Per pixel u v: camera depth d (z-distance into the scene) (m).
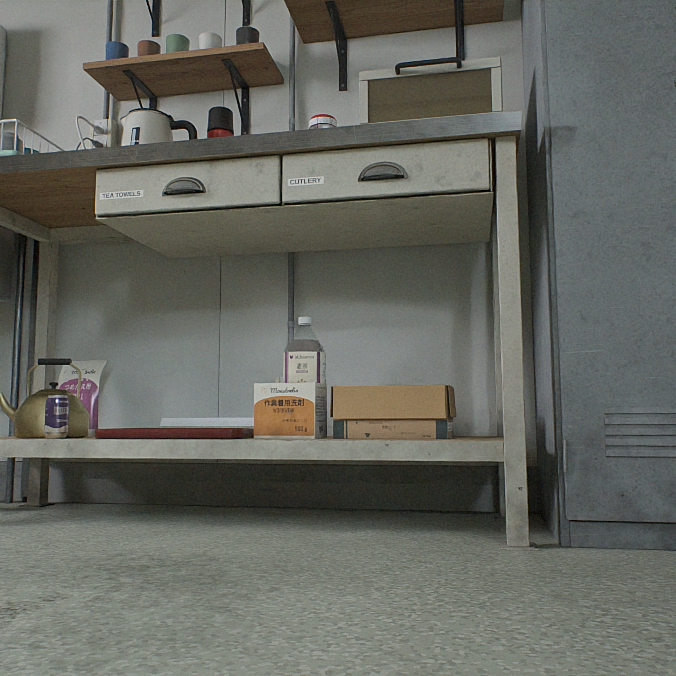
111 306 2.058
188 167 1.497
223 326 1.979
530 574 1.070
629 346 1.296
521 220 1.844
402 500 1.822
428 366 1.849
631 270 1.311
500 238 1.353
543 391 1.549
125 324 2.042
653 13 1.358
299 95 2.014
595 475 1.282
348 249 1.931
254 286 1.974
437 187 1.382
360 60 1.988
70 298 2.089
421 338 1.861
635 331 1.297
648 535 1.269
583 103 1.365
